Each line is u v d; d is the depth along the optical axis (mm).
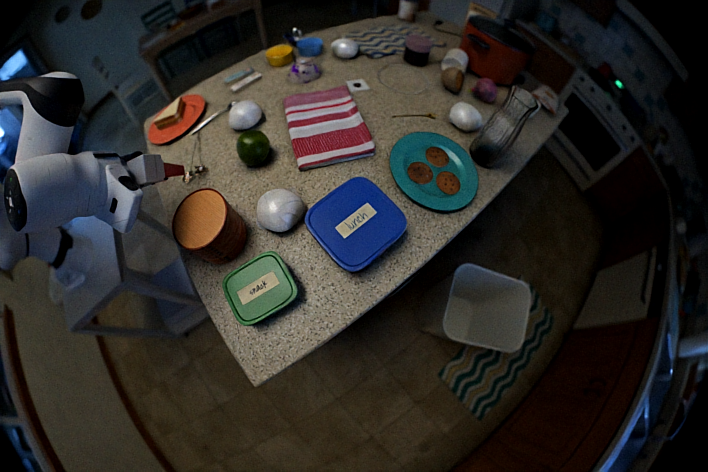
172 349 1183
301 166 483
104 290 482
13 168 70
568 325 1186
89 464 336
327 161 487
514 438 747
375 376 1163
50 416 314
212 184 491
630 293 700
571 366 830
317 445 1024
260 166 502
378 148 515
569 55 933
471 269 881
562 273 1316
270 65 640
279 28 2366
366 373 1170
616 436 223
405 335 1234
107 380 956
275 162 505
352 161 503
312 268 430
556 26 966
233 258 431
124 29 1559
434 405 1093
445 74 549
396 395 1124
